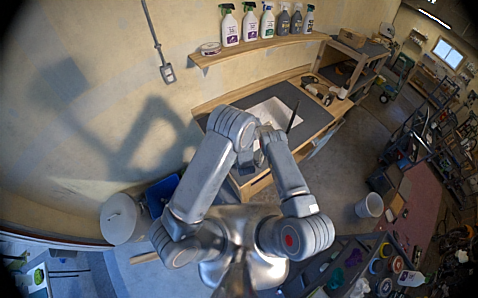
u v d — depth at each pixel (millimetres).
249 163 532
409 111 2519
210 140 312
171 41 645
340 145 1987
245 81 1199
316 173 1769
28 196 430
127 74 620
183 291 1075
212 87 1054
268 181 1515
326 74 1600
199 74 910
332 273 782
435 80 2288
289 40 871
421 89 2971
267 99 1265
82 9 255
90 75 479
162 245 267
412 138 1405
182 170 1512
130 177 1159
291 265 1223
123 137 864
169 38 626
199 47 766
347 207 1502
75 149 636
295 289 972
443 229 977
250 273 163
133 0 377
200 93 1032
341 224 1403
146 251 1279
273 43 822
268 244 370
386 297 395
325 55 1533
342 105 1255
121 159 969
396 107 2558
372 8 1211
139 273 1125
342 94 1229
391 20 1793
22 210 345
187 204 285
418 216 1237
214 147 305
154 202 1372
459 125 2067
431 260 810
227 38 743
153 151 1141
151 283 1082
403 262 455
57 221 660
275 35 928
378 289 420
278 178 404
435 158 1592
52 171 556
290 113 1165
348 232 1341
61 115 463
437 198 1290
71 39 303
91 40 377
